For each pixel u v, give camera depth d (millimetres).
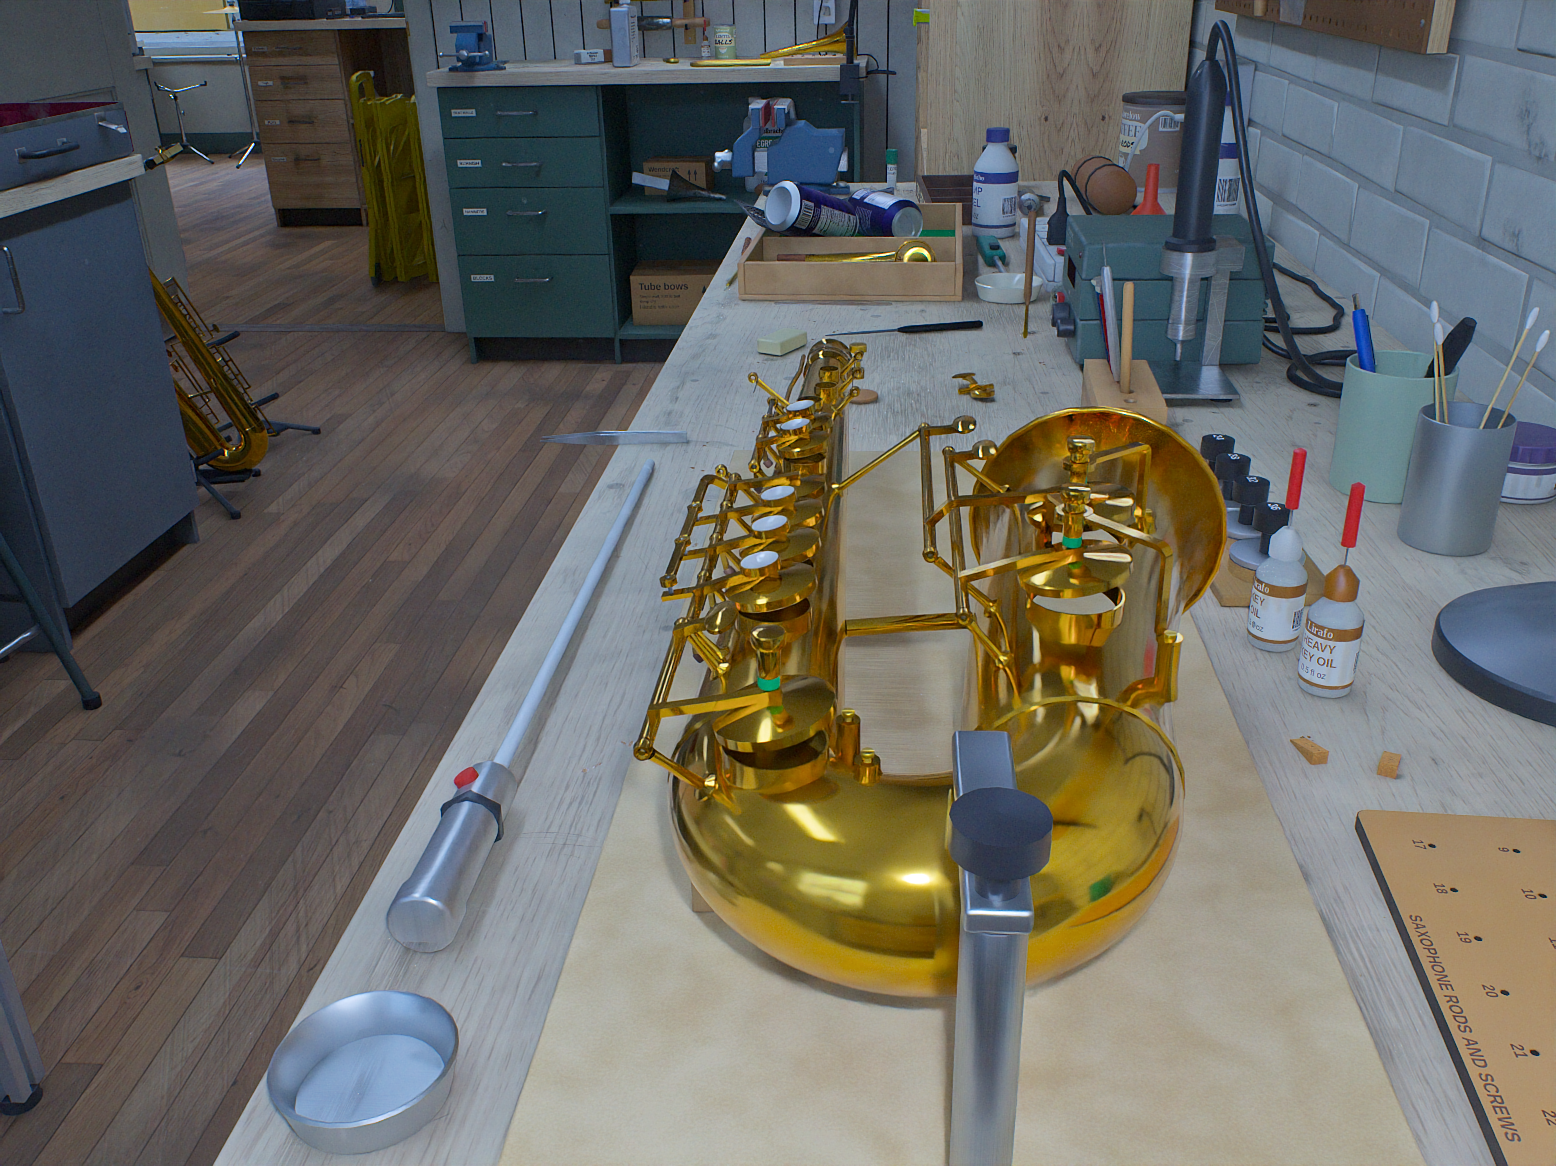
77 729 2374
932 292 1493
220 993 1761
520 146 4095
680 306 4373
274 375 4353
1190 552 620
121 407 2769
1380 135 1409
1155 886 426
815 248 1643
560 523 3180
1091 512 495
